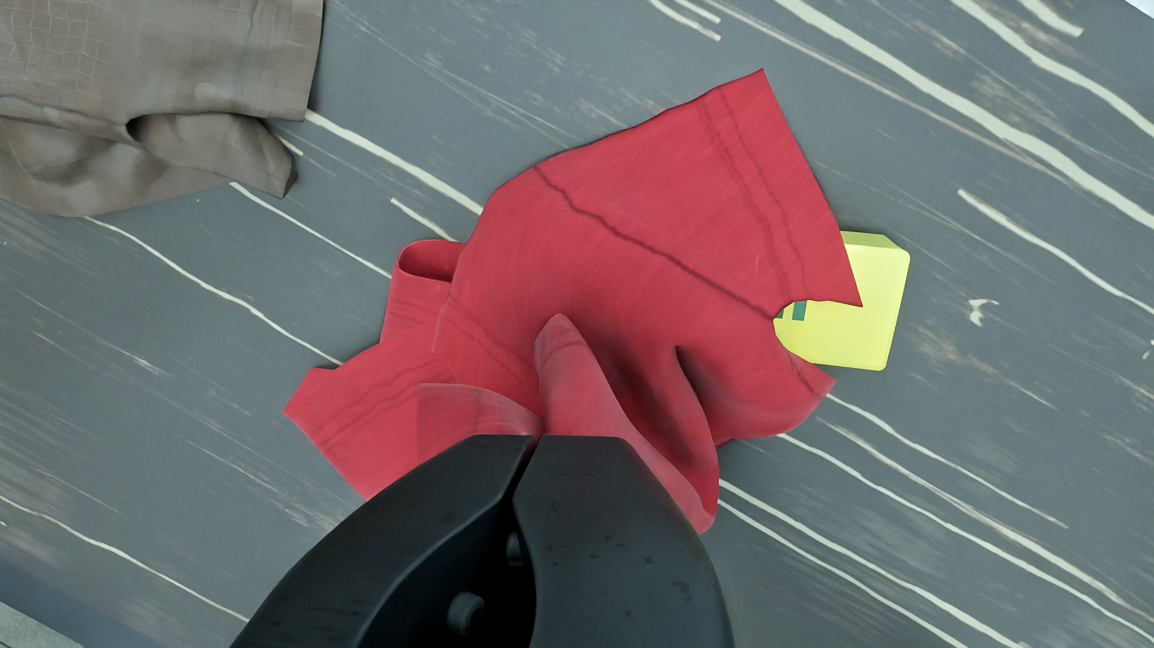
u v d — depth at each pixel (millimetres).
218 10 268
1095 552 298
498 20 262
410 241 294
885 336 252
